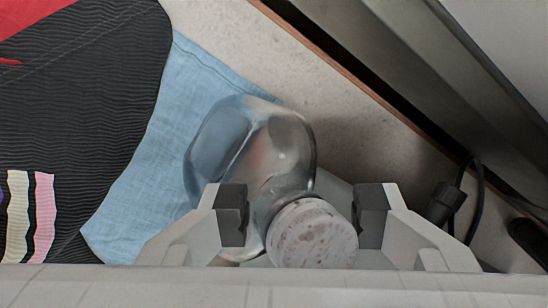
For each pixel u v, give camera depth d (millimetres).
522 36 160
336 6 176
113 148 205
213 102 235
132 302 70
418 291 69
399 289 69
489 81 203
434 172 339
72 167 197
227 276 75
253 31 232
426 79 201
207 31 221
